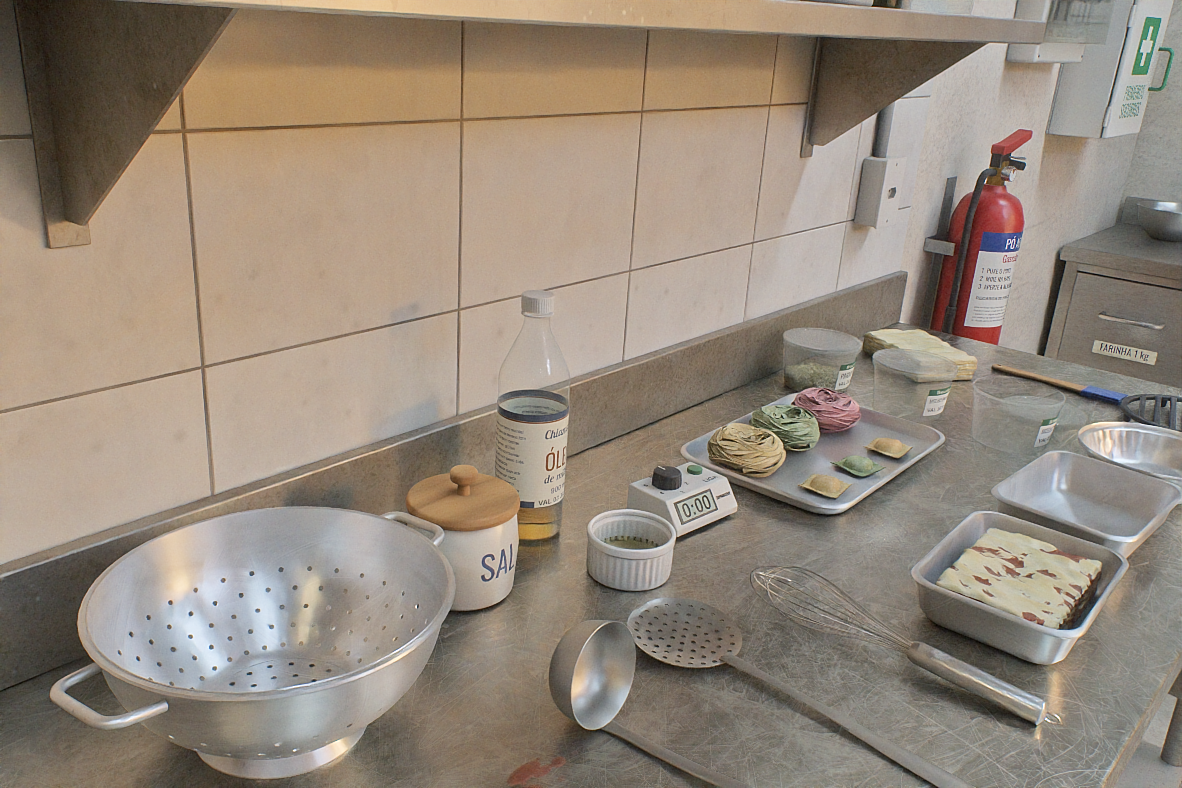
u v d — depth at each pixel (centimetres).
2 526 80.3
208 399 90.8
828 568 107.5
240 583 86.4
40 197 75.7
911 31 111.9
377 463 105.2
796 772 78.0
